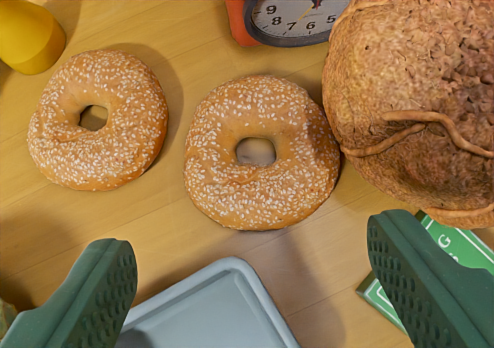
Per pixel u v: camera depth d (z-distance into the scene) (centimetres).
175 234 22.6
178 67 24.6
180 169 23.3
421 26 12.3
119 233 22.8
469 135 11.9
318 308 21.5
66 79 22.2
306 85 23.9
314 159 20.3
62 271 22.5
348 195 22.6
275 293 21.8
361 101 14.3
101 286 8.5
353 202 22.5
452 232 20.0
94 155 20.9
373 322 21.2
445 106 12.3
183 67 24.5
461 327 5.6
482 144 11.8
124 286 9.9
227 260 18.3
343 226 22.3
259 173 20.9
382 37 13.1
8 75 25.2
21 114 24.5
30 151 22.0
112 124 21.4
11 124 24.4
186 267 22.3
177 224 22.7
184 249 22.5
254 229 21.1
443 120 12.2
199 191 20.8
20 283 22.5
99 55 22.1
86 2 25.9
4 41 21.4
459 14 11.6
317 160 20.3
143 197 23.1
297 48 24.4
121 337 21.1
